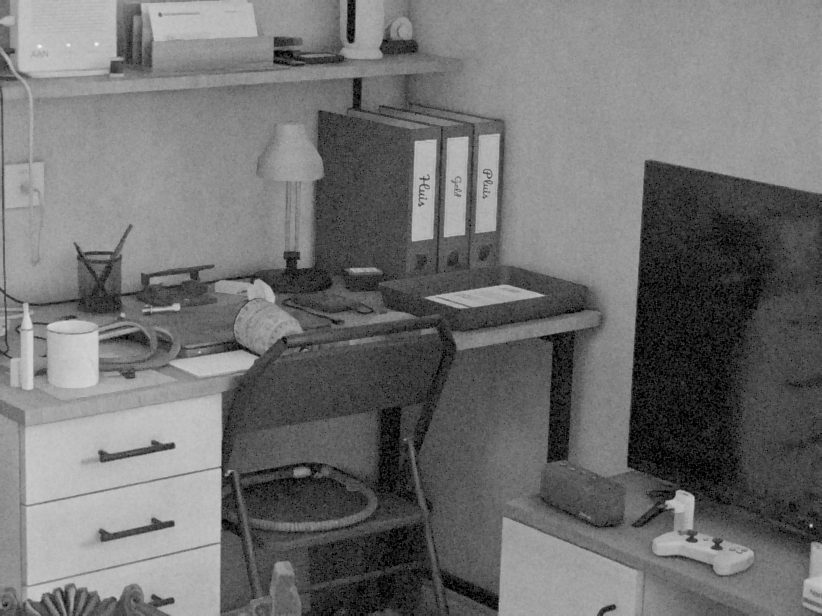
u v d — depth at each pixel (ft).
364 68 12.632
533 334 12.237
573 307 12.502
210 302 12.456
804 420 10.530
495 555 13.700
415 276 12.869
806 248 10.385
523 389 13.283
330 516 11.566
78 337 10.465
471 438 13.748
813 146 11.196
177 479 10.833
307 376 11.079
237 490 11.175
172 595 10.960
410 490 14.328
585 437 12.884
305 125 13.376
